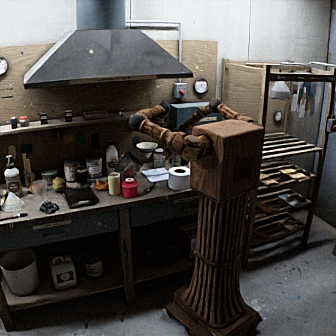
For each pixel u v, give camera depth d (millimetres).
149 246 2675
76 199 2004
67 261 2214
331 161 3308
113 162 2371
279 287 2550
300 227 2972
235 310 2022
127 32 1819
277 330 2124
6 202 1877
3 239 1788
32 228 1845
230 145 1547
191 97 2615
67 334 2065
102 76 1746
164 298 2454
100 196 2090
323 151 2704
